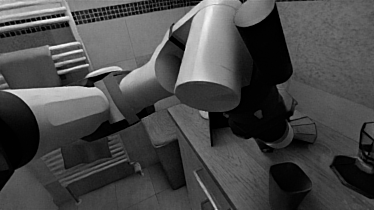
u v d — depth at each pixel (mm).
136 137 1421
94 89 312
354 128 490
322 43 500
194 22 191
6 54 815
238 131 321
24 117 175
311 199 378
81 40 935
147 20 1088
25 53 835
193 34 180
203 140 577
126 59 1135
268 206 377
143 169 1591
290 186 371
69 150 1127
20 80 863
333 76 500
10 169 119
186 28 222
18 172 1070
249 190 413
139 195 1377
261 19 133
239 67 162
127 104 321
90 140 325
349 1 417
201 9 192
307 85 581
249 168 465
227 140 563
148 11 1068
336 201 367
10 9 826
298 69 593
